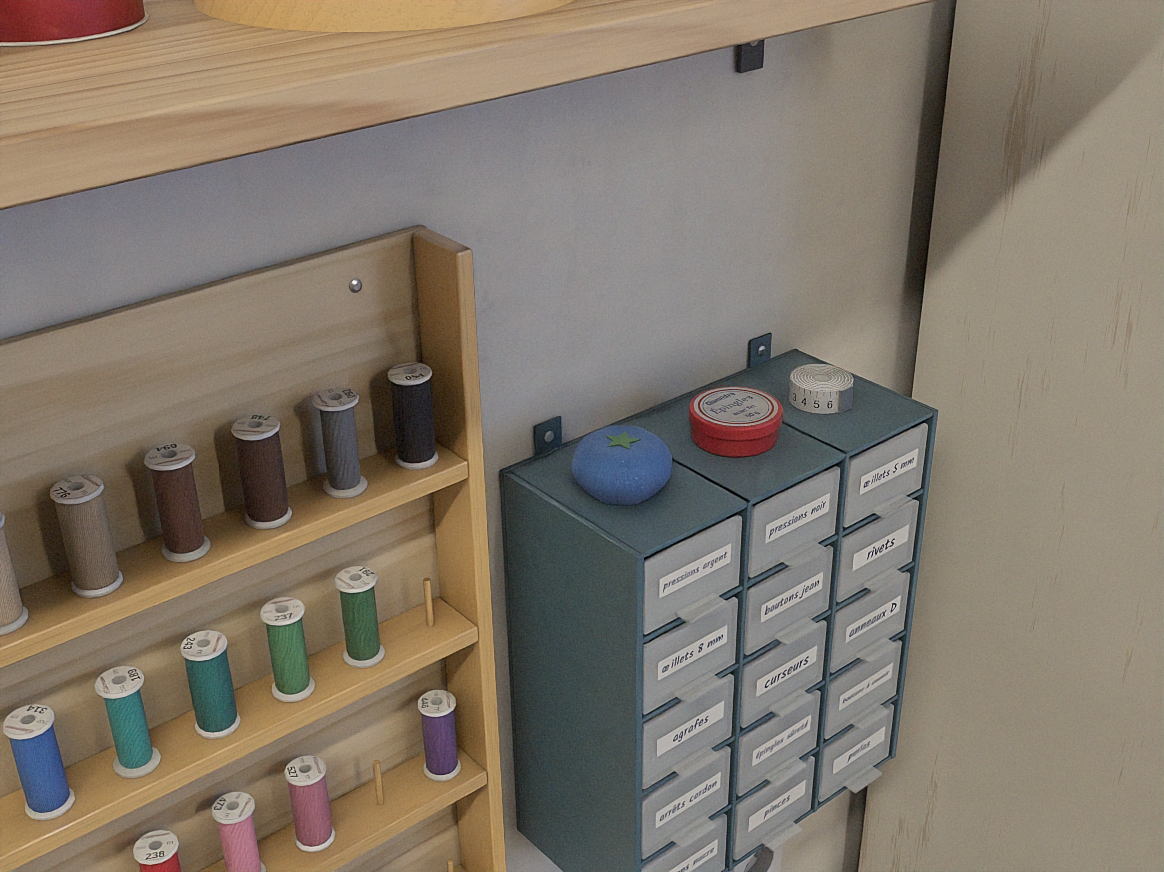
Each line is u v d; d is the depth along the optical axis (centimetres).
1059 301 99.3
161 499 69.2
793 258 100.1
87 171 39.6
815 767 102.5
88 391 67.4
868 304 108.2
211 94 41.7
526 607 91.4
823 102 96.0
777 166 95.3
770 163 94.7
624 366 92.7
